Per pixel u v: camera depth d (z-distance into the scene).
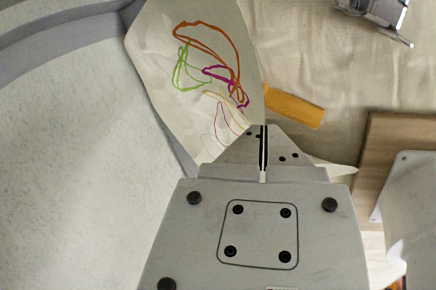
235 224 0.062
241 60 0.106
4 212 0.089
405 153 0.139
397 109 0.137
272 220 0.062
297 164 0.093
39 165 0.132
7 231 0.088
